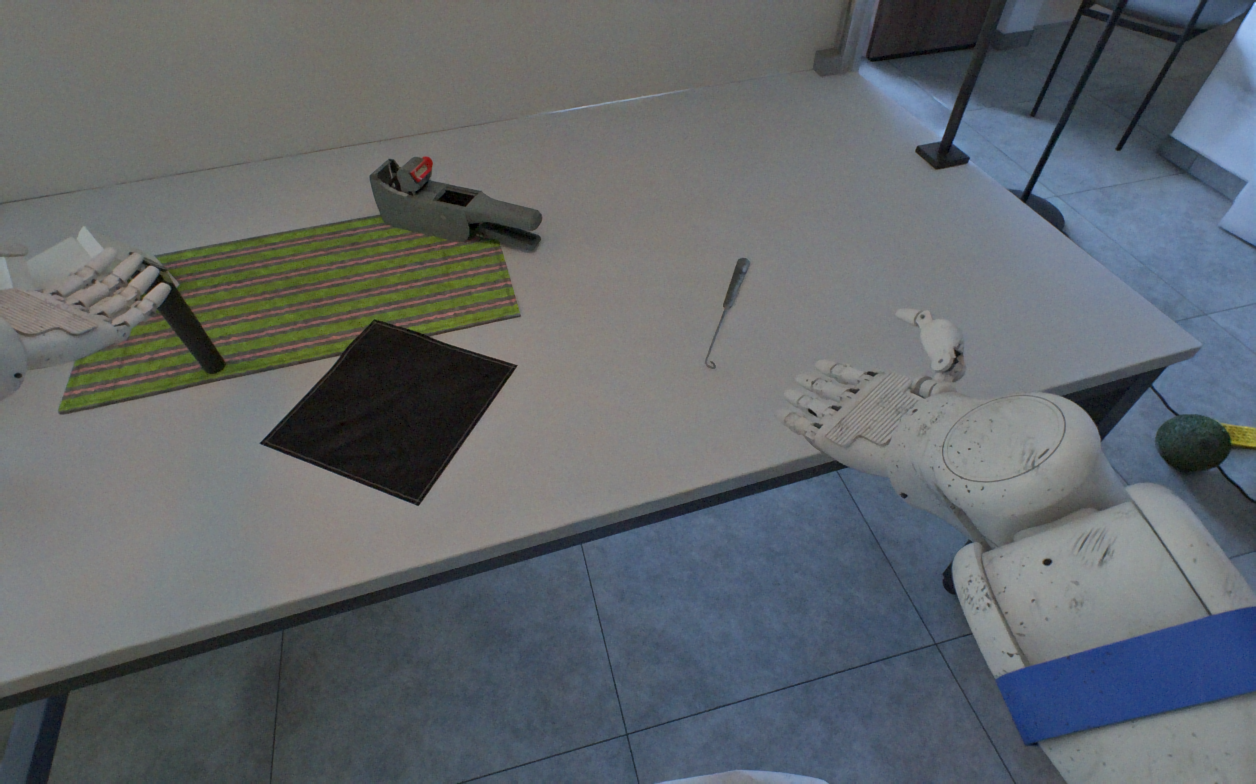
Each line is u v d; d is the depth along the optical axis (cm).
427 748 115.3
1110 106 261.4
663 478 67.6
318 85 105.7
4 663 56.7
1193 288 189.6
